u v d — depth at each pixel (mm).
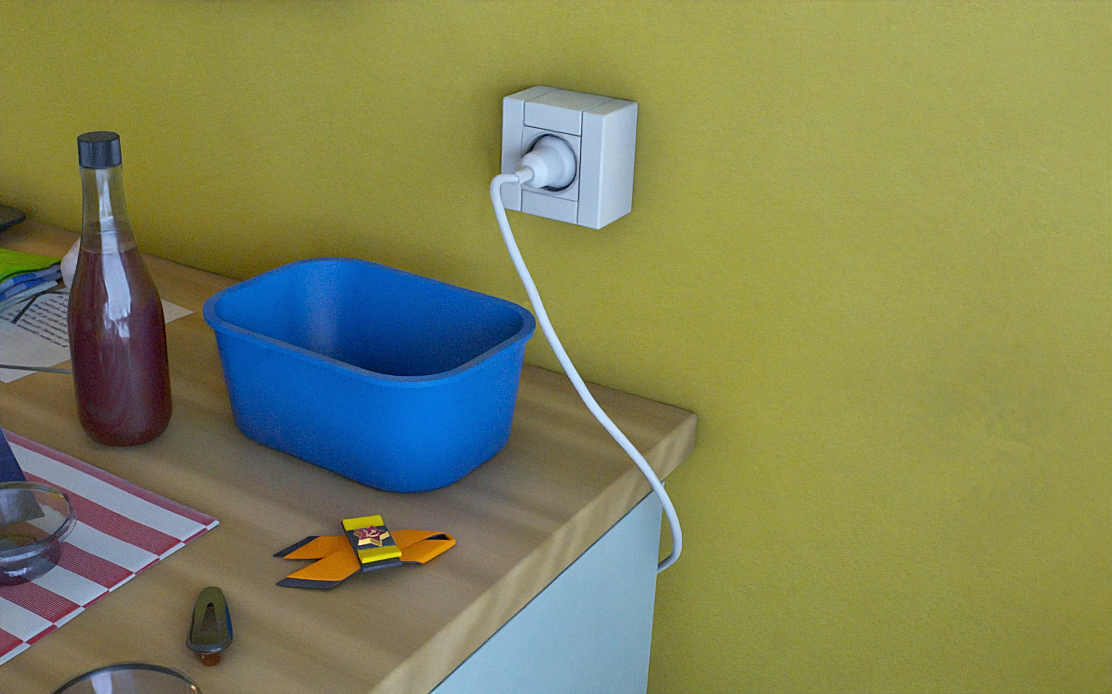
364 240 1092
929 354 875
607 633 937
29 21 1210
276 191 1123
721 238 924
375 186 1066
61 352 1032
